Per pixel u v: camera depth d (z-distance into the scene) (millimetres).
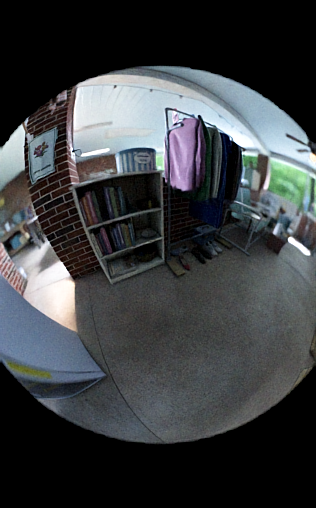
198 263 1241
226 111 475
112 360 513
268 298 760
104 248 814
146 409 214
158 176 699
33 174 318
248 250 1382
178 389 350
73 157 604
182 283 1045
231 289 934
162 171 650
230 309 780
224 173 620
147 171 608
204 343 603
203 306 842
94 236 720
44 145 221
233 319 704
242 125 686
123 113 897
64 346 341
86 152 2633
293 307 554
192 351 569
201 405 207
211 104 424
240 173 696
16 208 1368
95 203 595
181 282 1055
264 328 552
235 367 393
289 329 410
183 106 738
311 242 1222
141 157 529
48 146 254
